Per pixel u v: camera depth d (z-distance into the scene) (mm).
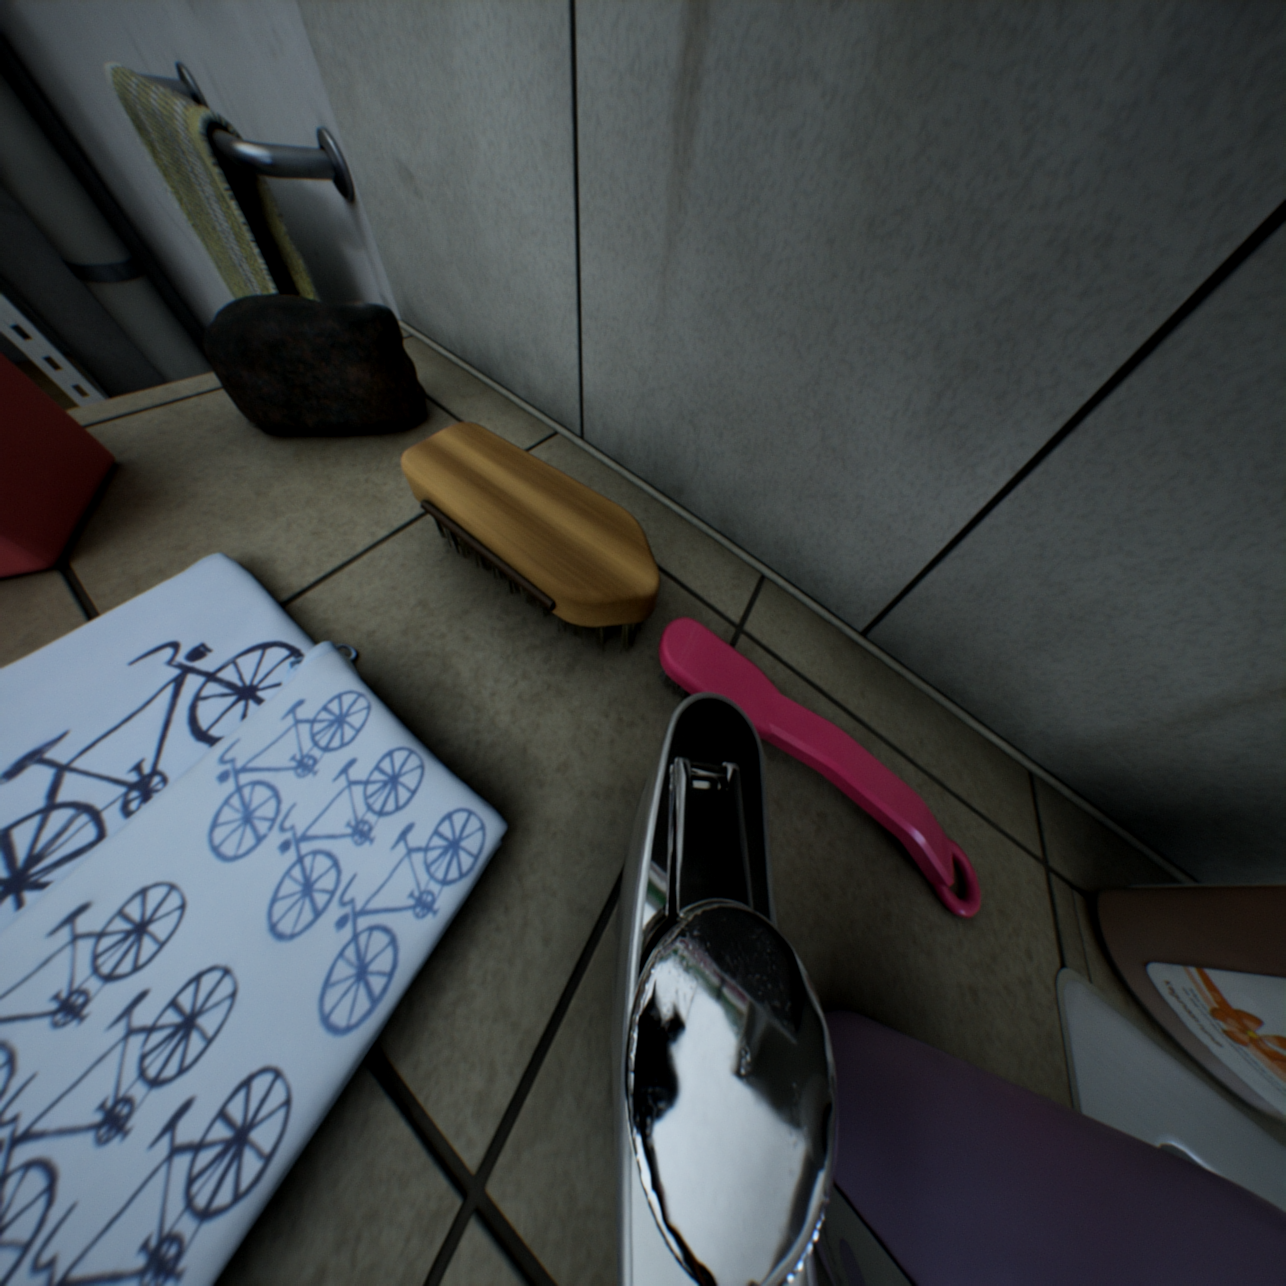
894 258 107
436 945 96
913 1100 64
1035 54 74
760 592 203
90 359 701
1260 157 66
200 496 155
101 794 90
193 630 116
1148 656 124
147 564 133
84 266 598
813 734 128
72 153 592
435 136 172
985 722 180
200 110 194
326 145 220
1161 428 93
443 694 133
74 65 392
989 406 113
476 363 259
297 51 196
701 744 64
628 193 139
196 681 109
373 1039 80
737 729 67
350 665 117
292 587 142
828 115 98
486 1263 70
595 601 125
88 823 87
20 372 123
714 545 216
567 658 154
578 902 109
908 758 166
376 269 274
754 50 98
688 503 218
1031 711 162
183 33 245
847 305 121
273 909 83
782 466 169
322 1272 65
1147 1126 105
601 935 106
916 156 93
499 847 112
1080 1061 112
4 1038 63
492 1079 85
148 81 211
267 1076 67
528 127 145
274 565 145
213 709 106
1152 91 69
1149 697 130
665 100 116
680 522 221
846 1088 76
